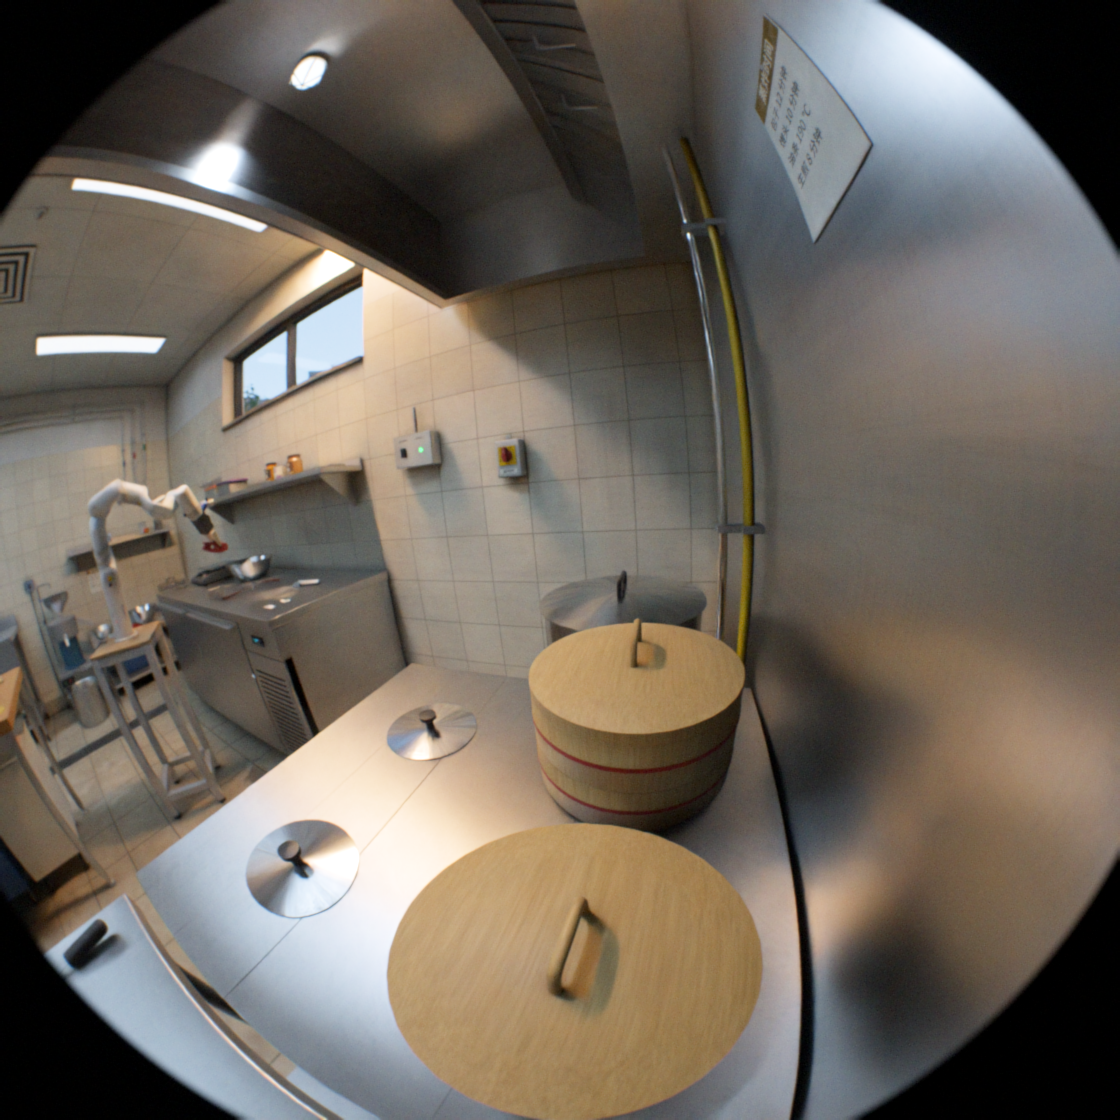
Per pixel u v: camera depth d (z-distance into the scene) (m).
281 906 0.234
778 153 0.190
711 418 1.177
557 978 0.129
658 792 0.352
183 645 1.612
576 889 0.219
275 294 1.640
